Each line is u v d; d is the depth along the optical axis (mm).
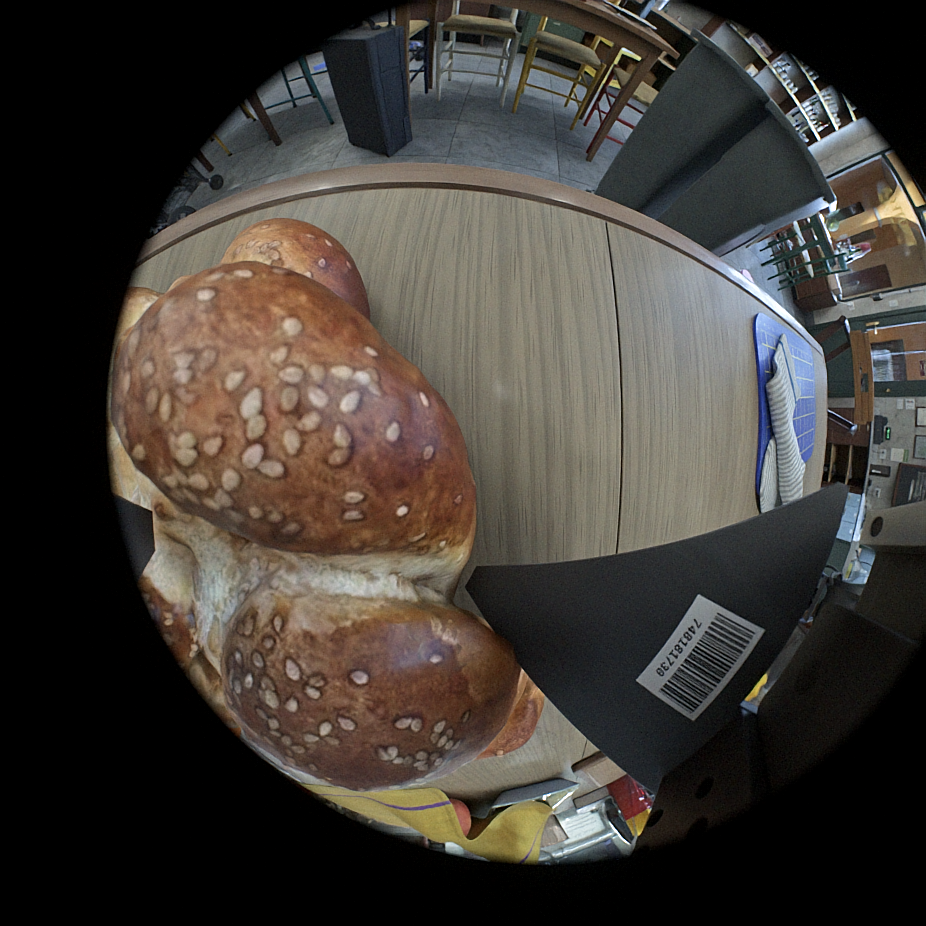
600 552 102
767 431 155
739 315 139
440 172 68
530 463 89
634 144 421
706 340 123
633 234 102
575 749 117
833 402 1948
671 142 346
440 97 584
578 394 94
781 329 170
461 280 76
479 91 648
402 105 391
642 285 104
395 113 403
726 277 136
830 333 441
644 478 108
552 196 86
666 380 110
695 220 471
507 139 751
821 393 262
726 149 315
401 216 66
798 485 144
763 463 152
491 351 82
